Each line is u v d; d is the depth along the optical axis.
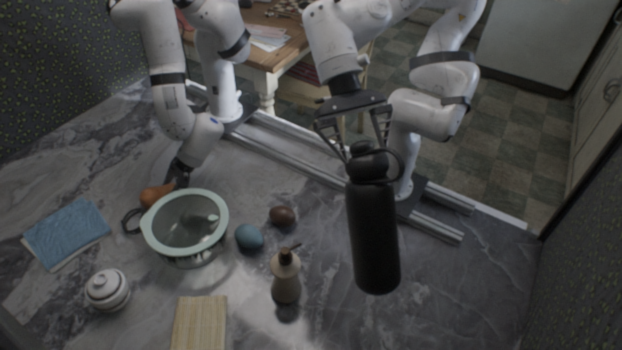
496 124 2.628
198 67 3.044
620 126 0.766
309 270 0.956
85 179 1.150
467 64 0.863
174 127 0.905
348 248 1.004
